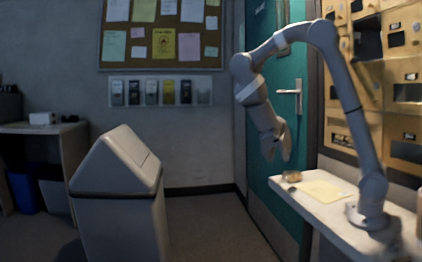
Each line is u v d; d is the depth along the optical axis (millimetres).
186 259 1238
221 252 1334
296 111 1082
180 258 1241
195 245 1395
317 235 904
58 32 1761
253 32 1675
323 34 503
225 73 2283
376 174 441
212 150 2259
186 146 2181
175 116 2145
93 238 760
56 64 1769
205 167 2240
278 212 1285
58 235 1195
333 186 712
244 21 1924
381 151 614
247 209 1885
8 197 1225
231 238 1500
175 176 2150
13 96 1492
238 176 2194
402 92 630
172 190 2137
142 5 2002
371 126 662
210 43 2216
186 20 2138
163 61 2085
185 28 2139
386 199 578
